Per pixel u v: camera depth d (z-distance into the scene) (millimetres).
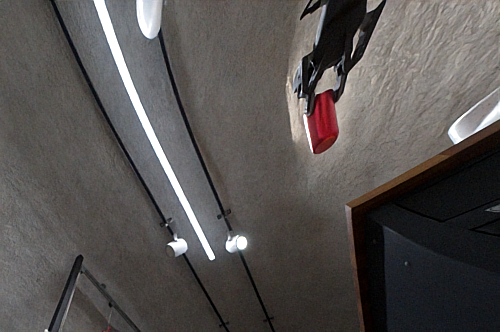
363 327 944
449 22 1931
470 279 511
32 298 2771
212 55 2103
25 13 2066
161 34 2047
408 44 1971
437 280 563
